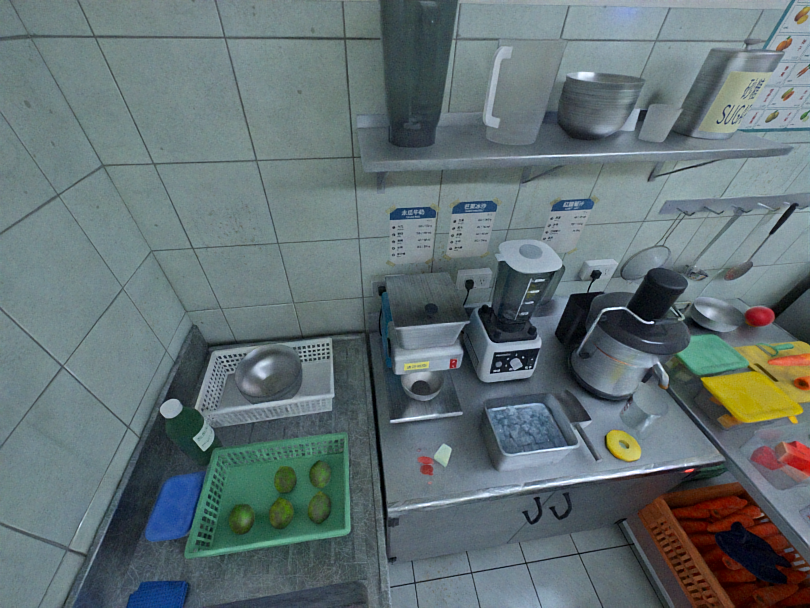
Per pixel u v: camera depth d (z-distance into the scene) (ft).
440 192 3.256
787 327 5.019
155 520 2.548
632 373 3.315
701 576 3.843
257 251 3.403
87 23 2.143
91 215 2.530
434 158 2.186
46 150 2.195
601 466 3.074
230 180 2.905
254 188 2.979
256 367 3.634
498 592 4.487
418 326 2.689
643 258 4.226
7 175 1.932
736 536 4.103
